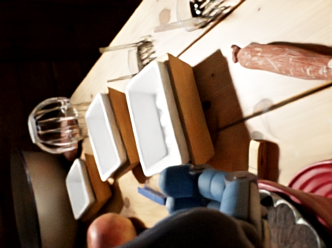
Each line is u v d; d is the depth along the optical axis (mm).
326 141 259
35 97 1289
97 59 1458
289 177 292
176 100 352
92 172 623
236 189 124
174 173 154
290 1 270
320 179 260
